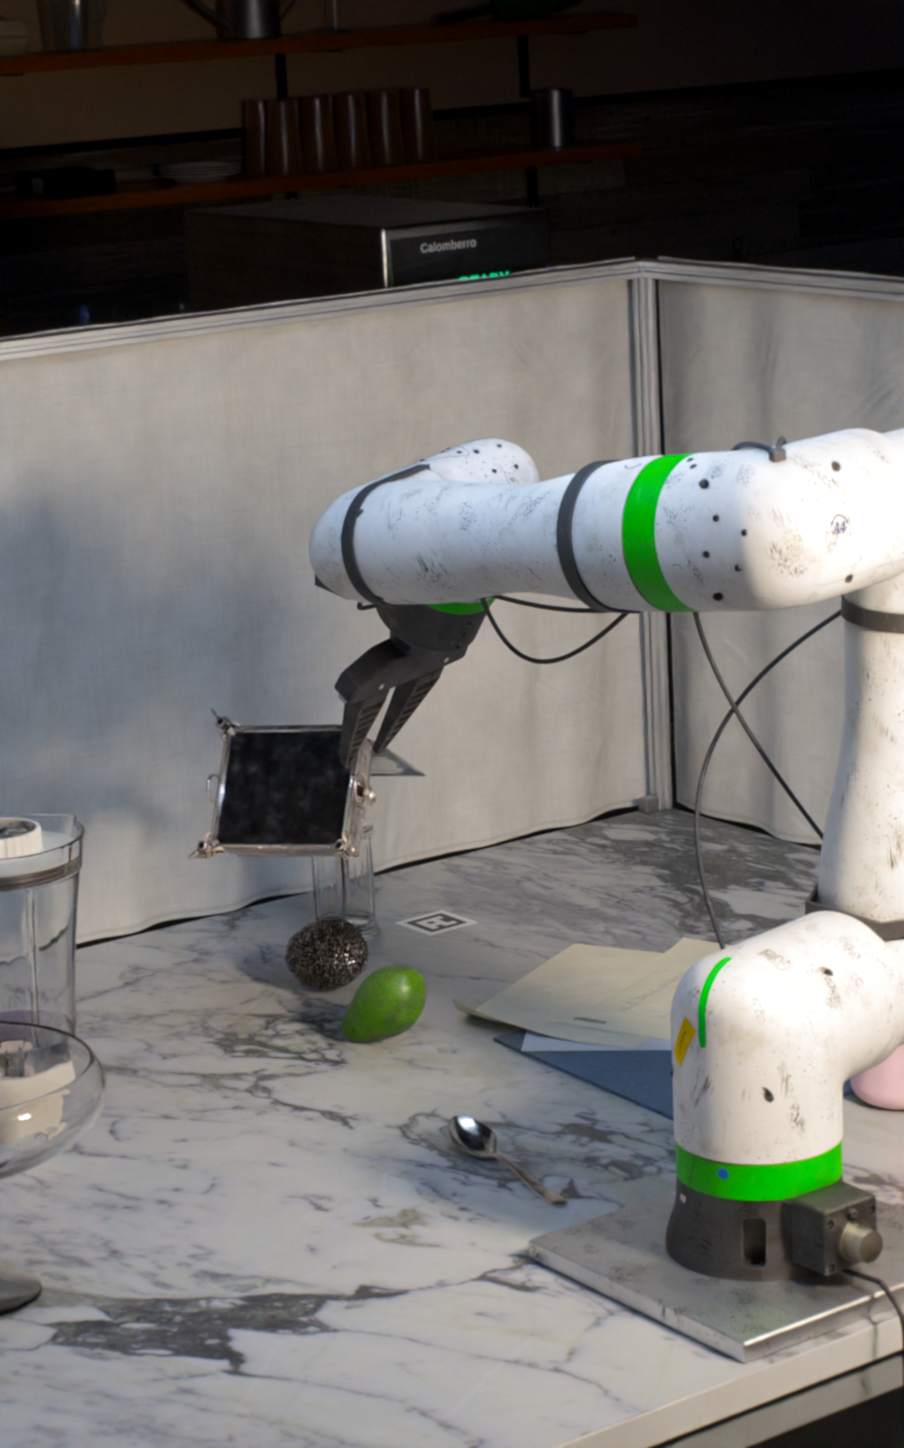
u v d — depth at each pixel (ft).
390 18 25.123
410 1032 10.756
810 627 12.467
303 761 10.232
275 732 10.308
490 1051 10.538
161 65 24.057
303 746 10.251
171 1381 8.253
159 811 11.998
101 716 11.782
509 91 25.871
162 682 11.903
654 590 8.340
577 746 13.058
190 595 11.898
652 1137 9.730
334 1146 9.785
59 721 11.684
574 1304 8.589
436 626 9.623
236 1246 9.079
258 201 24.676
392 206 13.496
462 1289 8.719
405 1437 7.884
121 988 11.354
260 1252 9.029
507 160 24.867
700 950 11.430
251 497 11.988
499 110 25.743
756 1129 8.461
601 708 13.151
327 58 24.861
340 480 12.172
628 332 12.909
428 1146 9.748
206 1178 9.585
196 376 11.750
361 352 12.149
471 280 12.324
